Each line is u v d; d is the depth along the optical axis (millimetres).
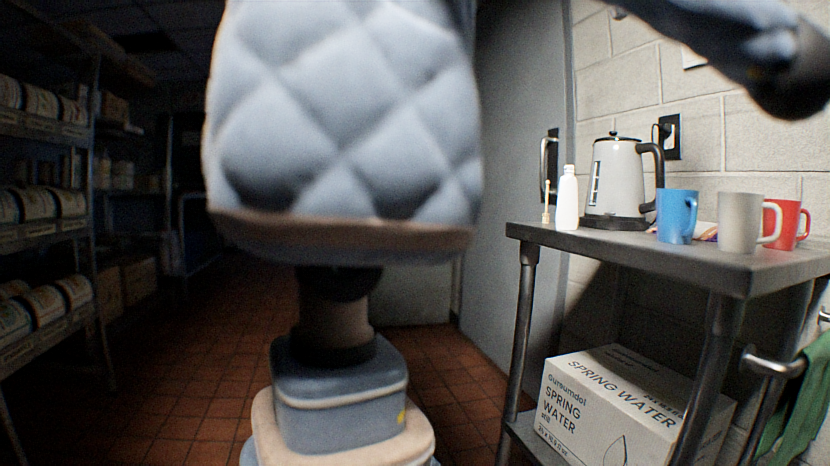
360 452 430
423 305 2451
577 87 1220
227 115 270
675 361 804
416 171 315
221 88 266
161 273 2603
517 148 1671
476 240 2146
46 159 3518
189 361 1696
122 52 1649
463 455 1147
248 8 254
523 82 1584
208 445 1082
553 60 1343
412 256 365
